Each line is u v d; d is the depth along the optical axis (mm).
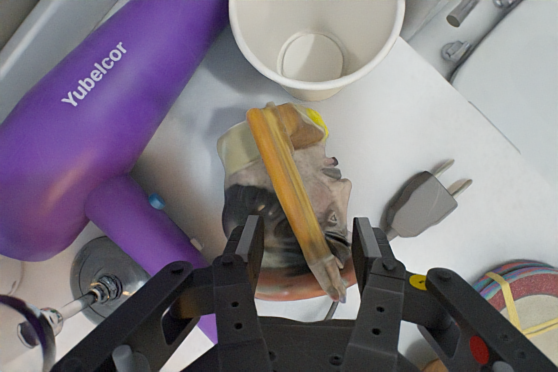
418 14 444
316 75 234
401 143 237
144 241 208
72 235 216
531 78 576
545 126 578
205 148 250
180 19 194
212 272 131
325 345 92
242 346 82
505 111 584
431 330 118
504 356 84
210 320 218
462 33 631
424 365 242
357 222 157
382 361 77
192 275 125
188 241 225
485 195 233
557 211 228
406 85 235
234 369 76
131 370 91
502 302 213
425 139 235
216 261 129
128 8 191
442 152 234
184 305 124
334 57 233
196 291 124
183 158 252
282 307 250
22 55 217
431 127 234
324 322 101
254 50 173
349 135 240
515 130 584
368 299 100
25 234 188
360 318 93
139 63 189
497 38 582
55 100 179
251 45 170
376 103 237
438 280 114
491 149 231
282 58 240
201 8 198
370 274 119
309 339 94
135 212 208
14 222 182
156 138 253
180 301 123
